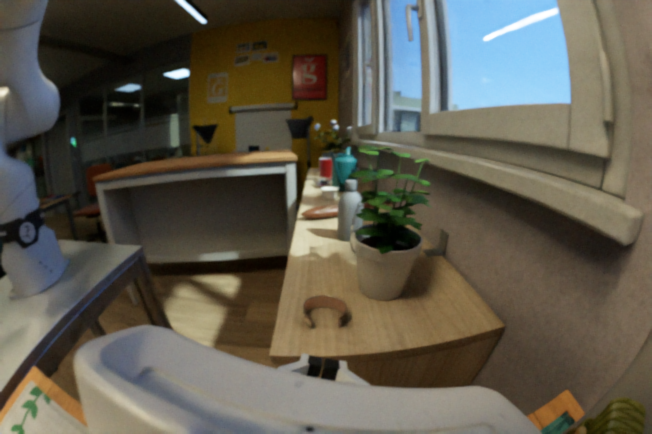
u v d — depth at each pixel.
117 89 3.791
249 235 1.577
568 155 0.196
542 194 0.183
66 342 0.169
